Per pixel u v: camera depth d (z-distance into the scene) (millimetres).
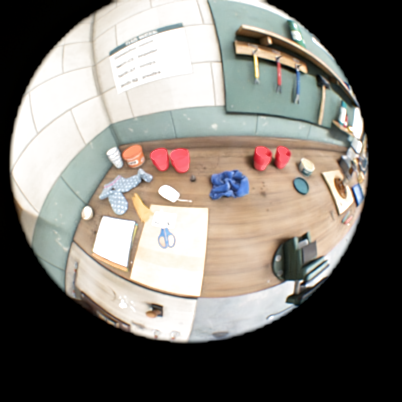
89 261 208
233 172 456
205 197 418
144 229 337
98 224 351
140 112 578
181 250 277
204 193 432
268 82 361
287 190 358
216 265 231
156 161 492
